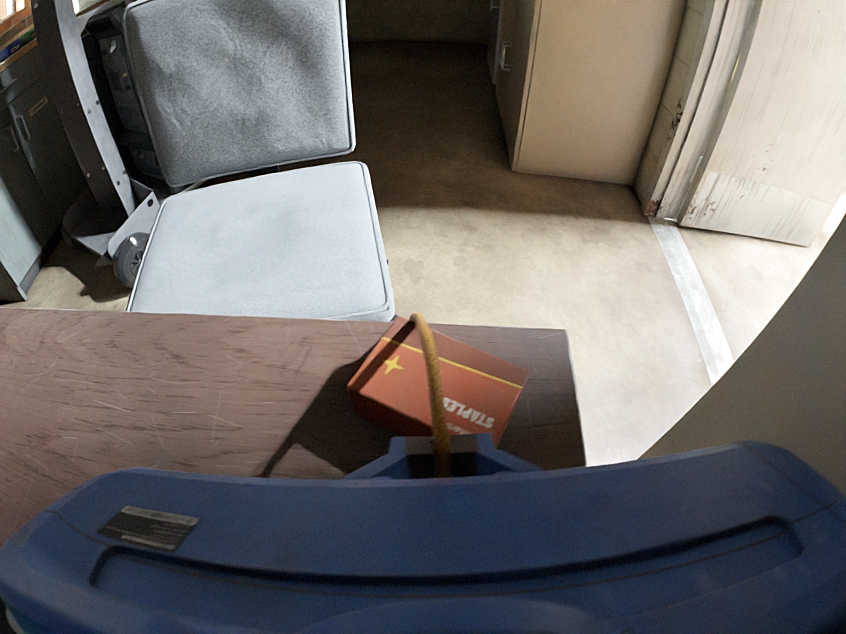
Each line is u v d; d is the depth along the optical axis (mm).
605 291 1296
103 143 1024
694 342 1185
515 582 69
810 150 1132
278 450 218
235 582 68
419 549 77
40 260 1330
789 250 1502
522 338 265
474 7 2540
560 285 1304
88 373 239
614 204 1576
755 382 138
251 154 814
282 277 660
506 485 98
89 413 221
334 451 219
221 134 762
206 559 71
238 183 826
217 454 214
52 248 1400
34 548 53
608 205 1569
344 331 265
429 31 2709
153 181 1392
